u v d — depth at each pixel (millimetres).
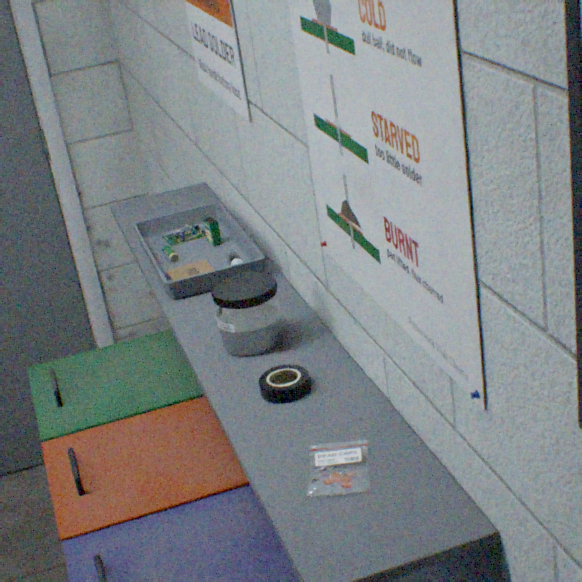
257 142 1623
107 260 3244
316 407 1309
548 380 853
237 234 1807
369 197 1159
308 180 1397
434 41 883
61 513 1695
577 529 873
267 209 1678
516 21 747
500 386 953
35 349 3283
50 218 3140
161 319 3375
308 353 1437
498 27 776
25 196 3092
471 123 865
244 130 1688
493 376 962
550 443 881
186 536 1597
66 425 1944
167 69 2253
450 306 1010
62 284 3230
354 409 1292
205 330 1544
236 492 1681
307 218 1454
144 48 2493
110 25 2979
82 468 1806
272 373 1362
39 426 1954
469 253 932
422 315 1094
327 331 1487
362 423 1261
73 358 2185
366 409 1288
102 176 3139
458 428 1089
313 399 1327
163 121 2504
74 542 1621
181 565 1536
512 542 1025
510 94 786
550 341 831
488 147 847
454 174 918
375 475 1163
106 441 1874
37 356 3294
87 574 1547
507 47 771
